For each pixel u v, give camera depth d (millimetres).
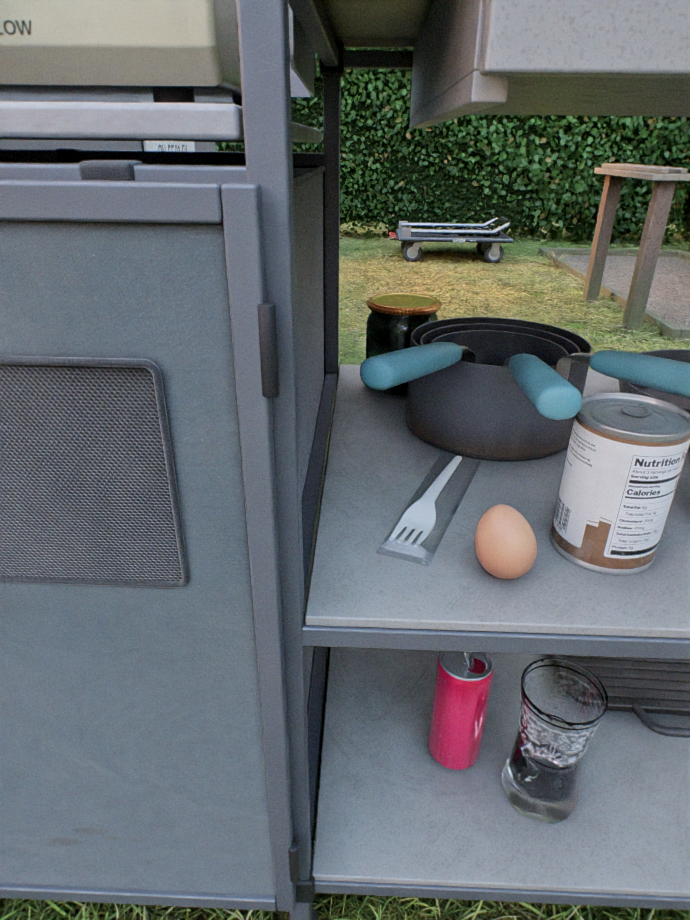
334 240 752
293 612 385
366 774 616
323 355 813
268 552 344
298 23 452
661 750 644
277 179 268
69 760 445
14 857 507
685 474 568
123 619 376
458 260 4110
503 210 4470
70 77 338
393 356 450
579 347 633
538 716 522
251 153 263
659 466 392
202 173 269
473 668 588
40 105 263
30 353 298
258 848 488
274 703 402
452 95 330
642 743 652
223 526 342
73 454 323
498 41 238
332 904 620
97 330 292
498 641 392
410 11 530
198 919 607
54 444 321
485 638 391
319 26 439
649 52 238
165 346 294
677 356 763
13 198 261
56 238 273
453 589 417
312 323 608
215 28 320
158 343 294
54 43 323
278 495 345
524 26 236
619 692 705
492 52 240
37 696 414
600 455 402
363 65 667
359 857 544
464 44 292
